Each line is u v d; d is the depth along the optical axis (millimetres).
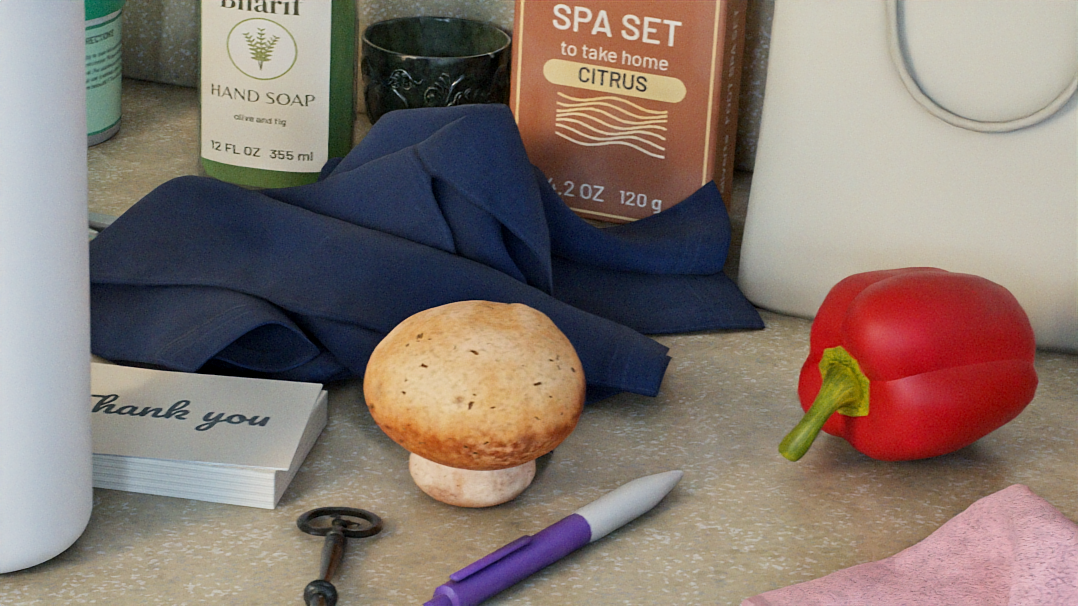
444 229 1076
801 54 1060
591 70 1175
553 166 1198
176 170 1235
